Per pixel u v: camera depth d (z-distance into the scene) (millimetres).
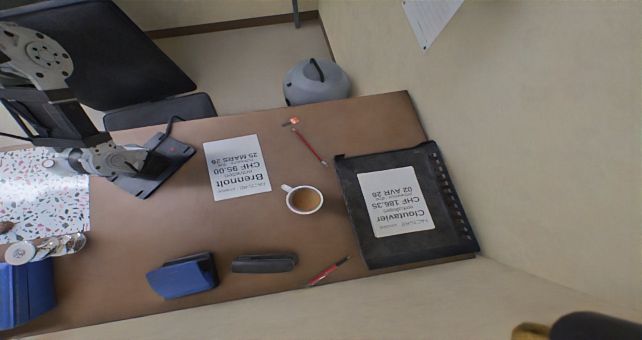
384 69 781
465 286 406
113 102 871
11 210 550
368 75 943
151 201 558
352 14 937
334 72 989
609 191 272
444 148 567
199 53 1528
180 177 572
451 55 462
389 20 663
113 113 936
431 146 546
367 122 610
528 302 330
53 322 494
